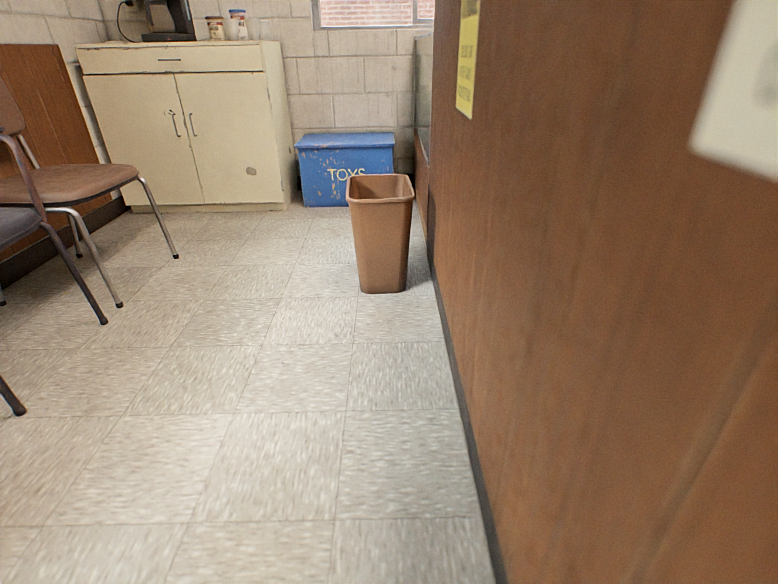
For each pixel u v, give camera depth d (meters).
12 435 1.095
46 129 2.009
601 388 0.368
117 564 0.814
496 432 0.741
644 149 0.300
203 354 1.375
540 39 0.495
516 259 0.605
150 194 1.856
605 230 0.356
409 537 0.849
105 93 2.224
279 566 0.806
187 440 1.071
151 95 2.232
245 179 2.457
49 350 1.408
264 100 2.249
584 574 0.409
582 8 0.389
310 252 2.053
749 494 0.218
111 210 2.476
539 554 0.534
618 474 0.344
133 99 2.240
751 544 0.217
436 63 1.486
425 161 1.976
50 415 1.154
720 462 0.237
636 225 0.312
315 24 2.521
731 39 0.221
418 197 2.540
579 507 0.417
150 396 1.211
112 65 2.162
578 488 0.418
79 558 0.825
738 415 0.224
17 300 1.699
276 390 1.223
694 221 0.253
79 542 0.852
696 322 0.253
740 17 0.216
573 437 0.427
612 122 0.342
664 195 0.280
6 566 0.815
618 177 0.335
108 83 2.201
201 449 1.046
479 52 0.813
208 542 0.848
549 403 0.490
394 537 0.850
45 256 1.993
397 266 1.626
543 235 0.498
